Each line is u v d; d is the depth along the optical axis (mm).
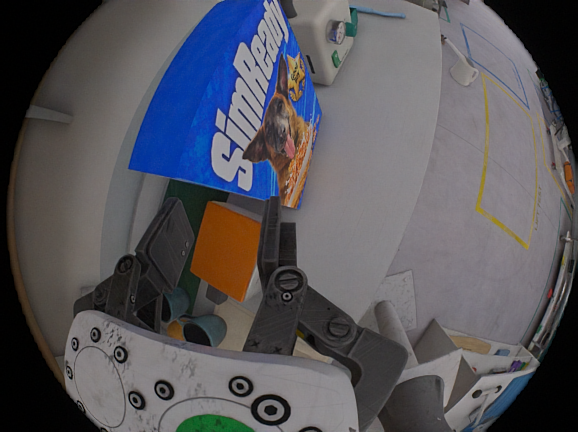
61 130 154
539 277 674
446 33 956
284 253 79
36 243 135
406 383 366
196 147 117
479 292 956
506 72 725
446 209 1075
